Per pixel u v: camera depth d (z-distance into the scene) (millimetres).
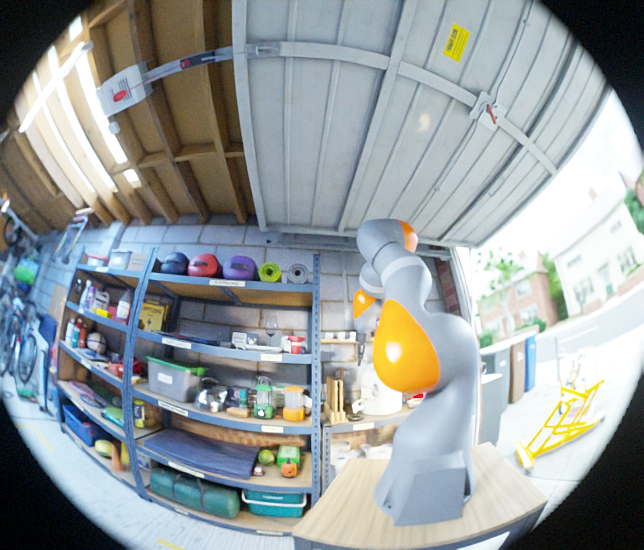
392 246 525
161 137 823
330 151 856
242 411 749
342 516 150
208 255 1068
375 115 638
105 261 1059
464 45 269
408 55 396
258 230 1683
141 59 328
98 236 1446
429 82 458
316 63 475
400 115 650
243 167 1309
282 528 345
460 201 1078
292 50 404
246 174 1372
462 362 263
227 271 1035
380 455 679
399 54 384
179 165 1080
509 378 1574
